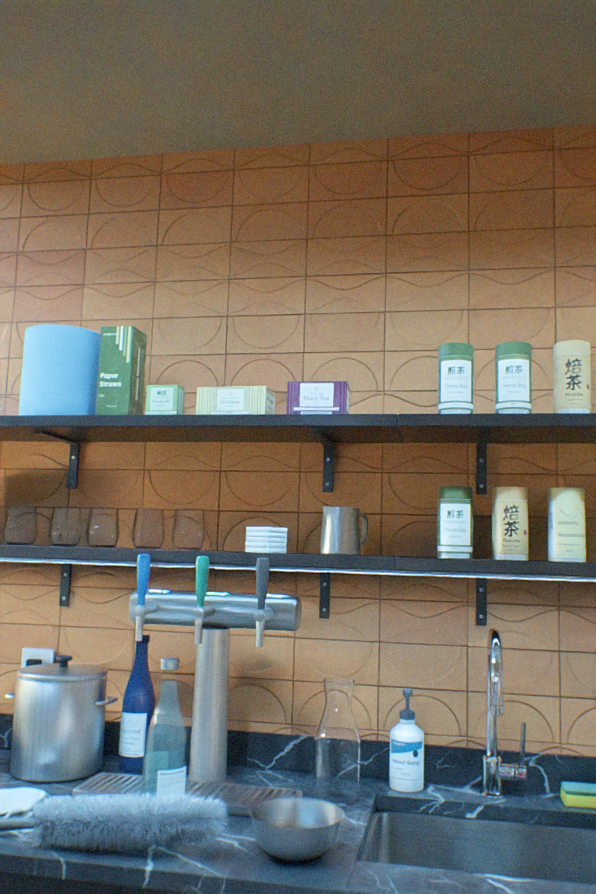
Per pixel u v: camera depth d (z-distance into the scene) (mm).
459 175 1909
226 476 1916
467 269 1874
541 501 1771
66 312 2057
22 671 1697
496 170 1894
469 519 1647
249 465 1909
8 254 2112
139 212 2057
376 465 1851
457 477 1813
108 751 1861
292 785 1665
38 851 1264
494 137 1906
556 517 1608
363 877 1200
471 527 1651
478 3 1473
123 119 1908
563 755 1677
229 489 1910
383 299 1903
